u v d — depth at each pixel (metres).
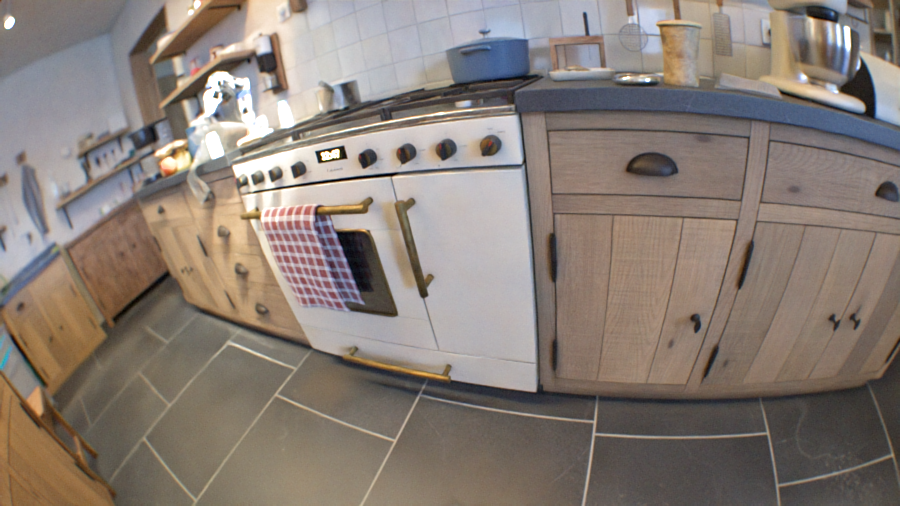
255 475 0.859
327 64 1.241
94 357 1.460
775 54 0.552
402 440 0.980
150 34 1.505
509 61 0.829
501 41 0.793
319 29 1.158
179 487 0.761
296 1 1.058
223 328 1.630
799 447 0.592
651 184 0.584
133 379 1.271
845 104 0.356
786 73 0.535
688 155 0.529
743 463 0.647
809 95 0.416
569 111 0.567
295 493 0.812
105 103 1.731
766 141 0.450
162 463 0.838
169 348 1.509
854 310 0.497
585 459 0.828
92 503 0.381
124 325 1.809
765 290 0.592
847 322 0.520
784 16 0.456
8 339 0.617
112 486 0.660
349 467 0.901
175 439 0.955
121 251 1.926
